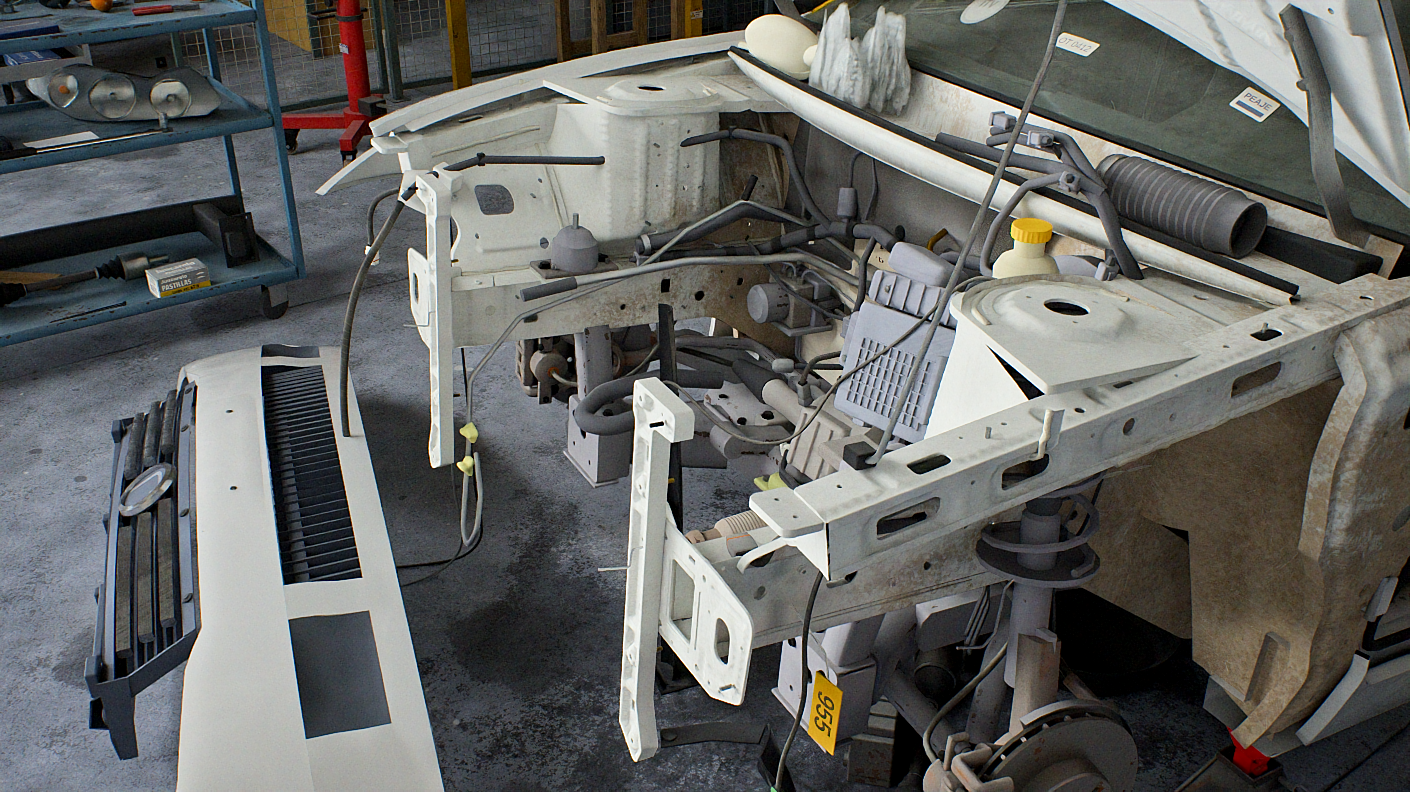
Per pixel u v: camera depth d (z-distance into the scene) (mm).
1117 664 2616
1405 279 1648
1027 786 1664
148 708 2502
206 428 2618
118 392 3623
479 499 2280
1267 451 1827
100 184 5140
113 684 2160
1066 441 1419
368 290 4246
